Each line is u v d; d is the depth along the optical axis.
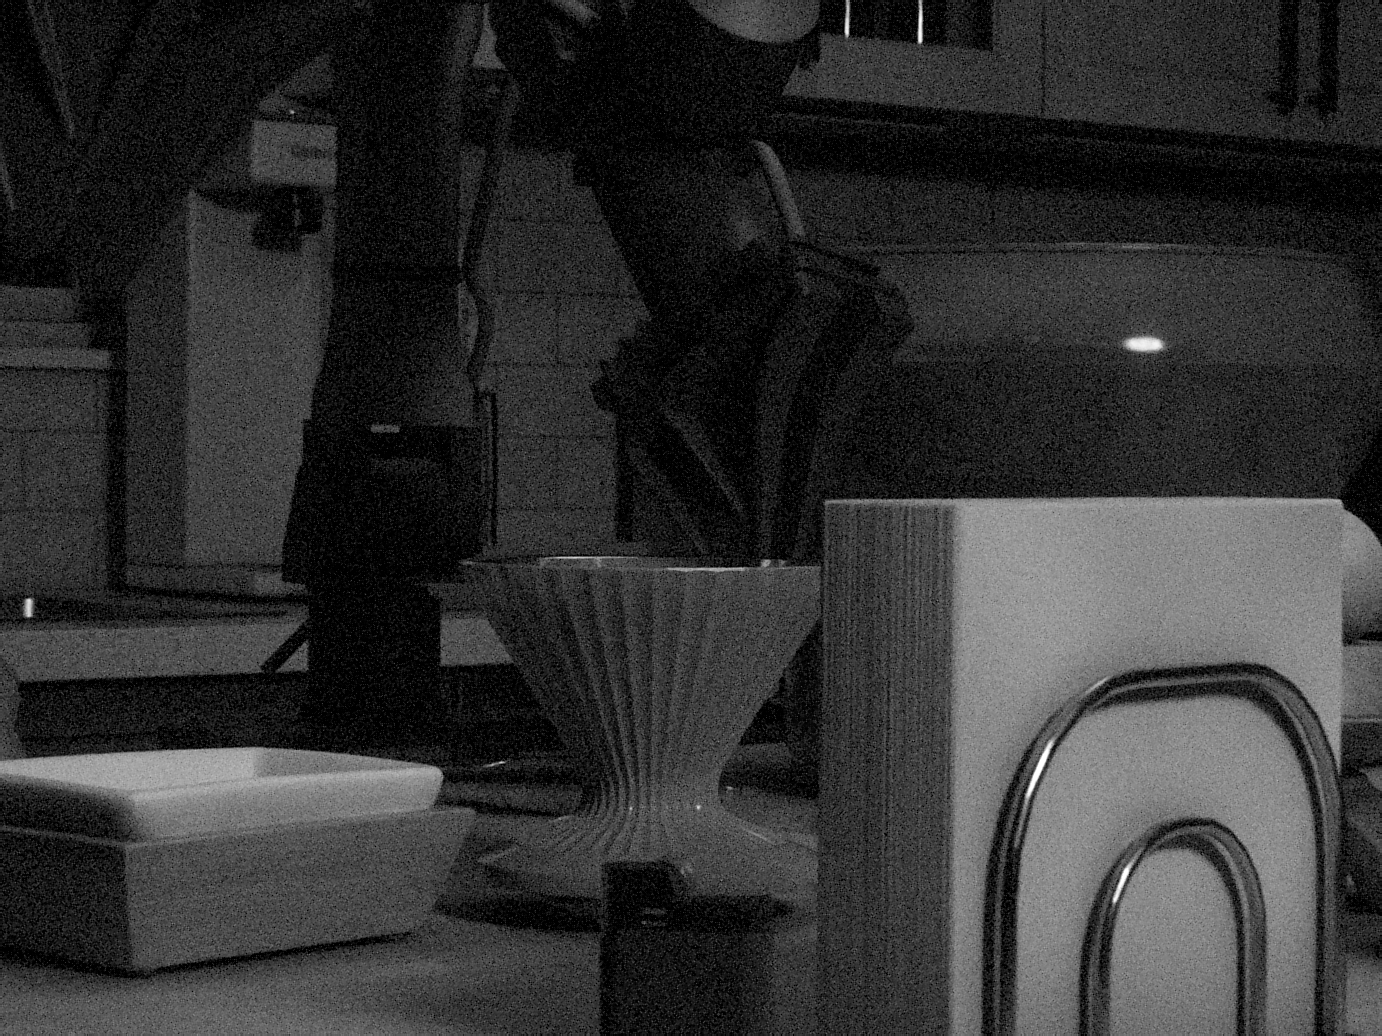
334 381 1.478
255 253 2.987
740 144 1.198
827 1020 0.666
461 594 2.766
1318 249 4.110
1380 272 4.177
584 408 3.450
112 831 0.836
